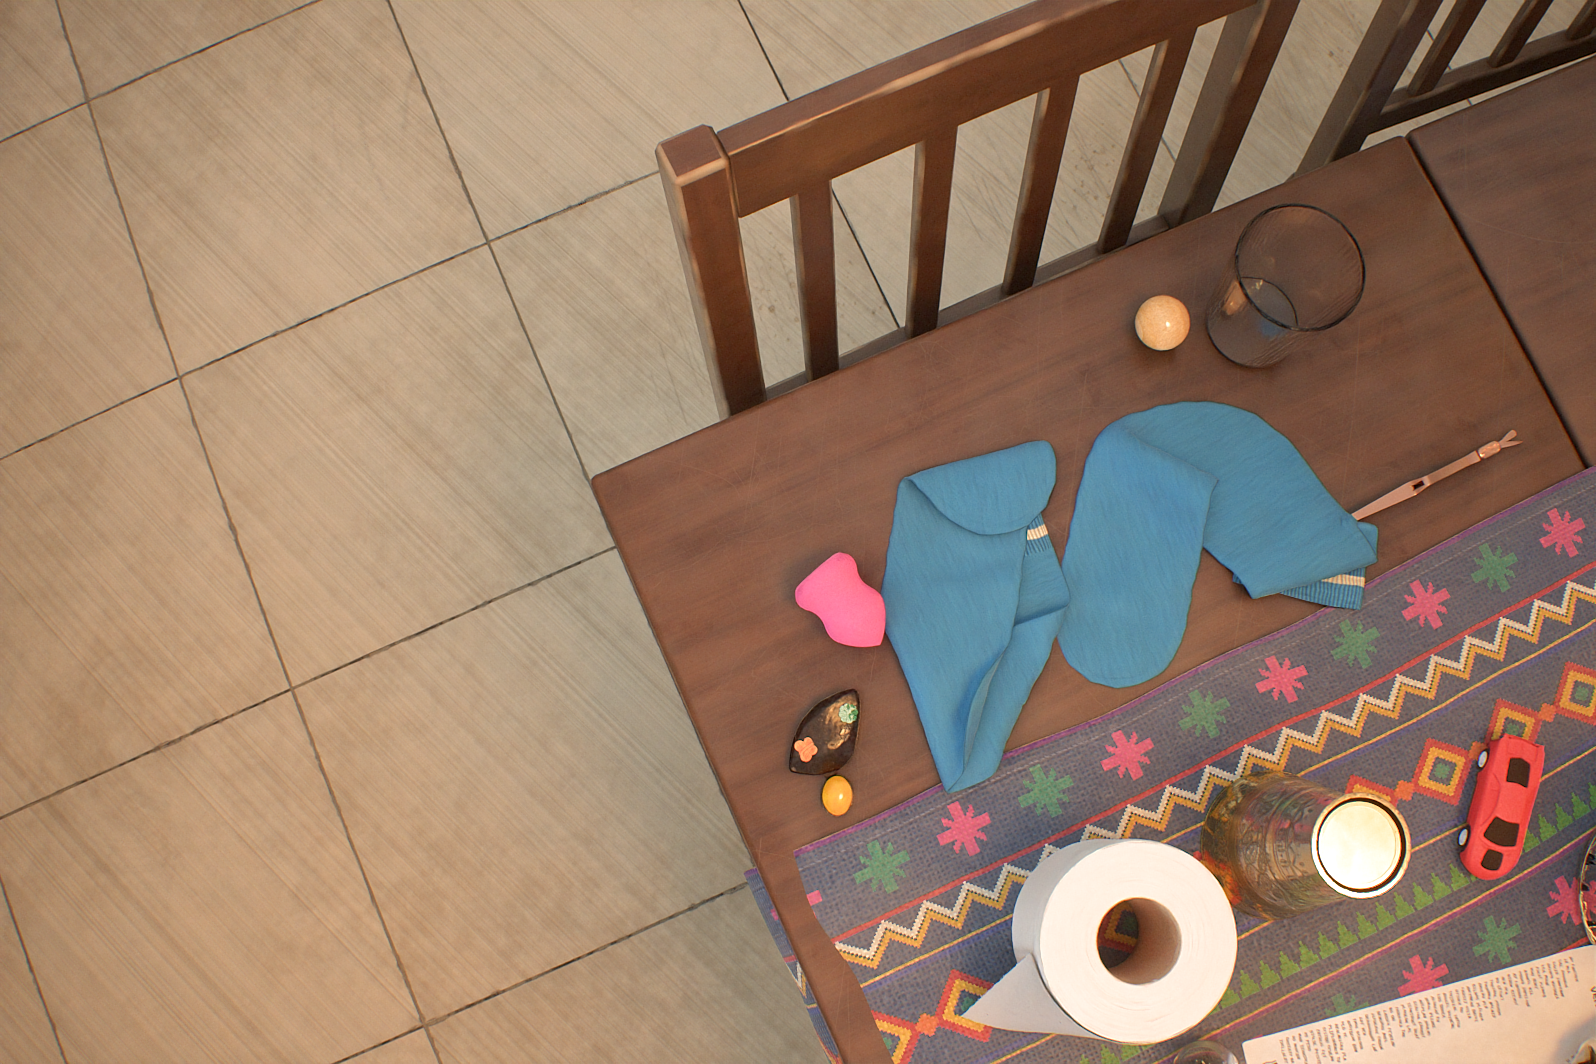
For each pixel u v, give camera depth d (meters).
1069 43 0.836
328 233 1.748
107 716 1.633
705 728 0.897
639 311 1.734
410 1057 1.568
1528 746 0.878
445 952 1.591
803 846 0.883
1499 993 0.870
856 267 1.749
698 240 0.844
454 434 1.702
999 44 0.808
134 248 1.743
